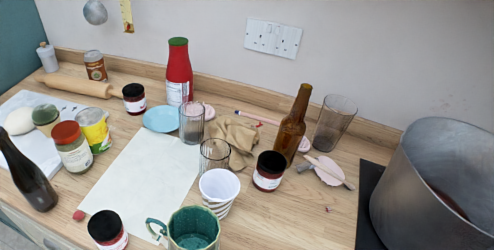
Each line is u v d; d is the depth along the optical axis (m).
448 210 0.349
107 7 0.797
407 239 0.448
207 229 0.501
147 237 0.549
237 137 0.679
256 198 0.608
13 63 0.908
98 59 0.832
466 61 0.490
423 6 0.463
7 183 0.639
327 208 0.575
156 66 0.876
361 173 0.645
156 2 0.722
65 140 0.563
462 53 0.484
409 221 0.429
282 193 0.615
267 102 0.799
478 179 0.497
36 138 0.719
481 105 0.532
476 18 0.433
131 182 0.639
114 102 0.843
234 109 0.812
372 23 0.532
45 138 0.718
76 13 0.861
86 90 0.838
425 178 0.587
